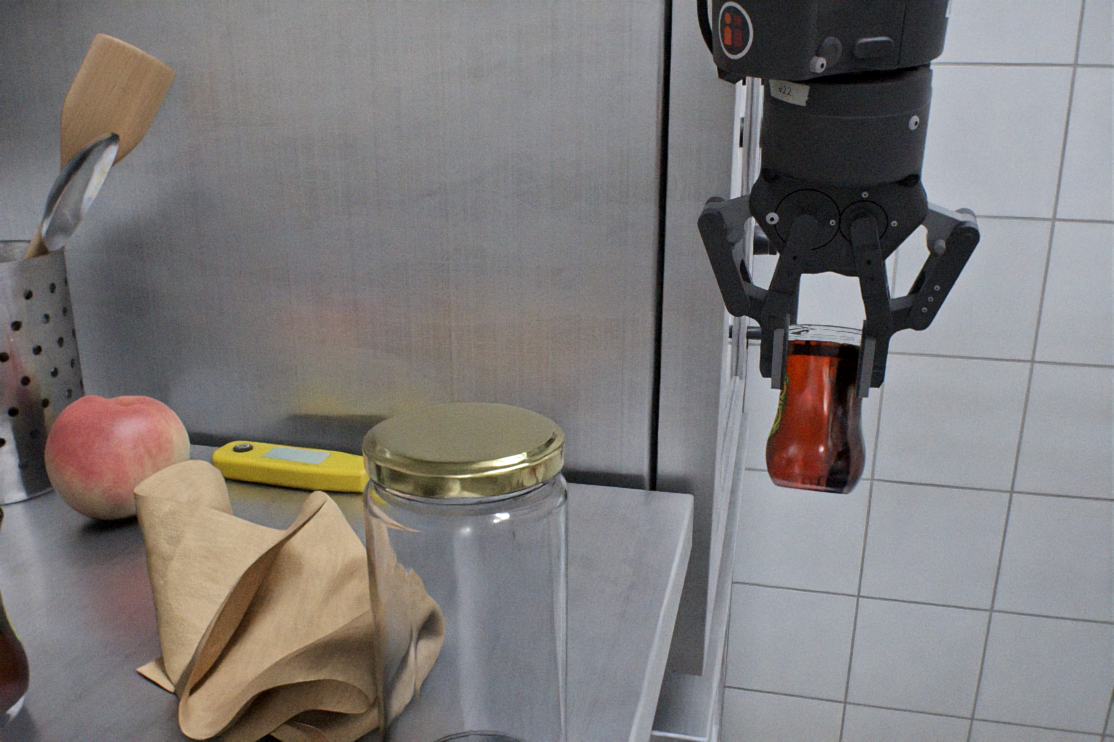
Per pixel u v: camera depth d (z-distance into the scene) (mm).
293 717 366
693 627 645
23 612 453
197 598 411
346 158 606
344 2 576
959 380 1298
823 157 398
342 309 638
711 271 571
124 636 434
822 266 451
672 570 500
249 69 604
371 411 656
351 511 571
